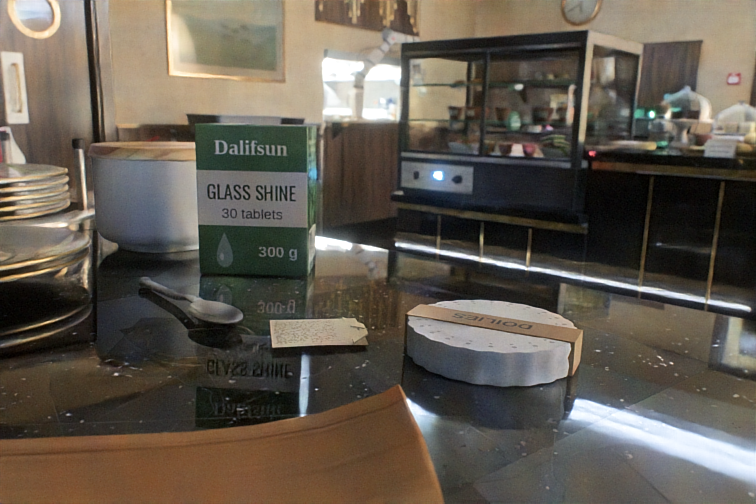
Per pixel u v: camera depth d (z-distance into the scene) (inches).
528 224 101.17
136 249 22.84
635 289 91.80
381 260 22.45
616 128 206.49
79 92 145.88
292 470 7.46
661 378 12.69
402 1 220.64
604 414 11.07
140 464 7.55
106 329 14.77
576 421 10.79
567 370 12.58
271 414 10.78
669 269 88.41
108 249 23.22
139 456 7.69
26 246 20.17
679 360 13.67
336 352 13.66
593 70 227.87
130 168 21.53
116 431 10.11
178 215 22.13
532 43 96.15
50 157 143.27
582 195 97.68
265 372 12.52
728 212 82.73
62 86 142.93
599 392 11.96
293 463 7.58
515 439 10.13
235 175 19.26
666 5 211.21
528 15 242.26
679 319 16.51
